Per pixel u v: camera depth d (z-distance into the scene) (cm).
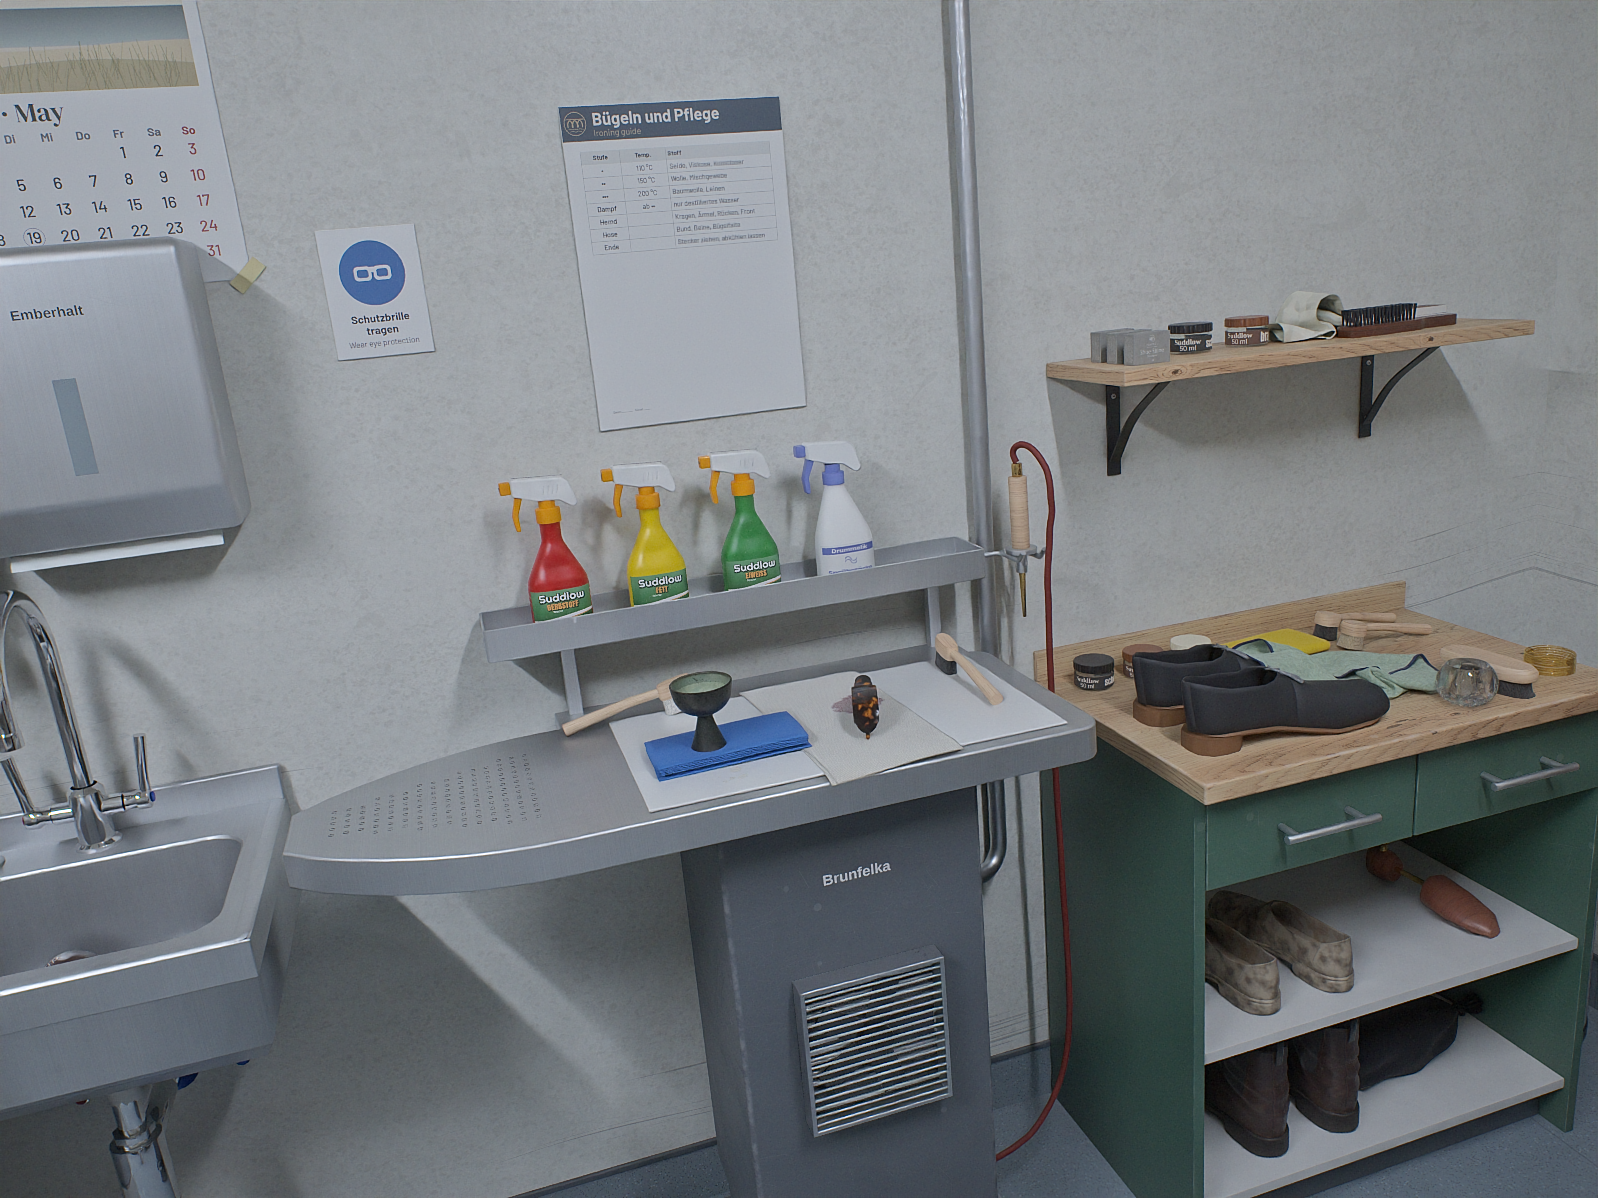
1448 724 165.3
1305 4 183.3
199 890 152.9
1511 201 203.6
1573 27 199.3
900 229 172.0
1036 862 205.2
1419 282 201.7
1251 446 199.0
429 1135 182.4
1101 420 189.2
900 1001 150.4
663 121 158.3
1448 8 191.1
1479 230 202.9
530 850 126.9
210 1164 172.9
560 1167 190.6
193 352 136.4
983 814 199.6
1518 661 174.3
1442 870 211.5
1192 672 171.9
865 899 149.0
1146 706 174.3
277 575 157.1
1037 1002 212.3
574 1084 187.9
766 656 181.0
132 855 149.9
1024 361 182.8
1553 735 175.1
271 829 152.4
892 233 171.8
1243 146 185.7
